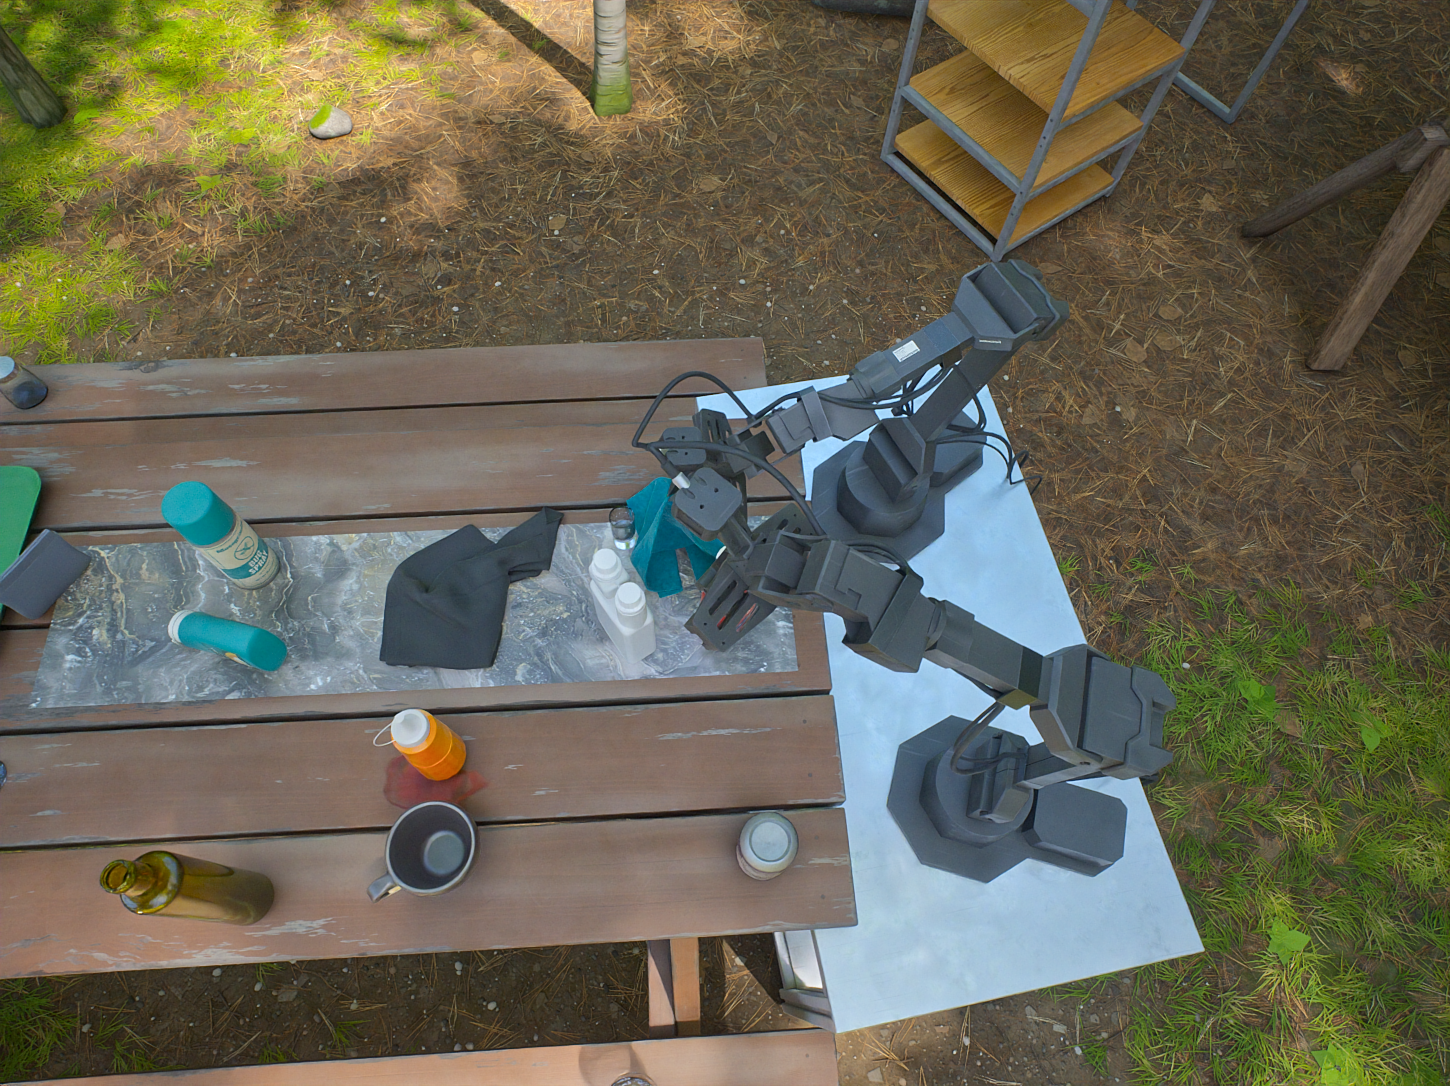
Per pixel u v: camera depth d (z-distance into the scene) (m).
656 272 2.483
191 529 1.093
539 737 1.178
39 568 1.194
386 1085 1.279
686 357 1.836
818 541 0.733
